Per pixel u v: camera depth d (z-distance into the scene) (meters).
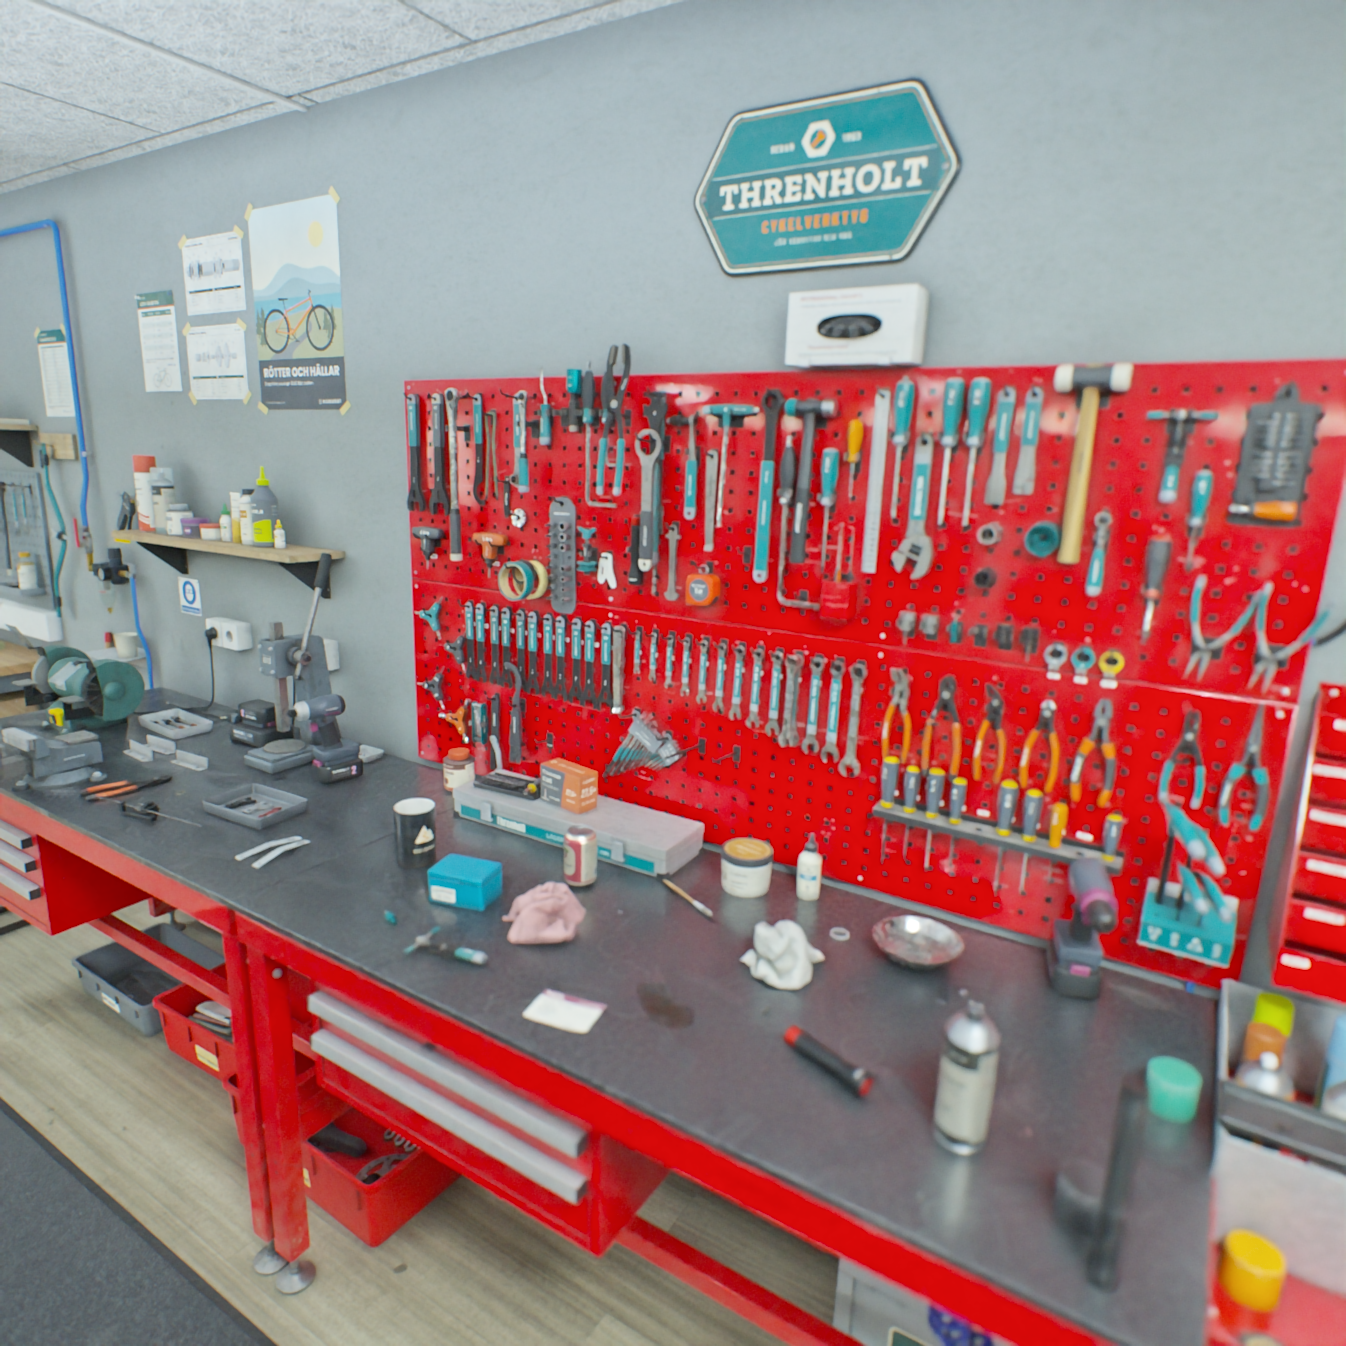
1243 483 1.305
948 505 1.545
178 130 2.433
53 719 2.565
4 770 2.091
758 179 1.628
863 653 1.681
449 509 2.182
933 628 1.575
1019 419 1.458
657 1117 1.161
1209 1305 0.931
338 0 1.690
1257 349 1.285
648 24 1.695
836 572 1.657
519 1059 1.294
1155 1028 1.368
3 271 3.207
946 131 1.444
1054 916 1.580
